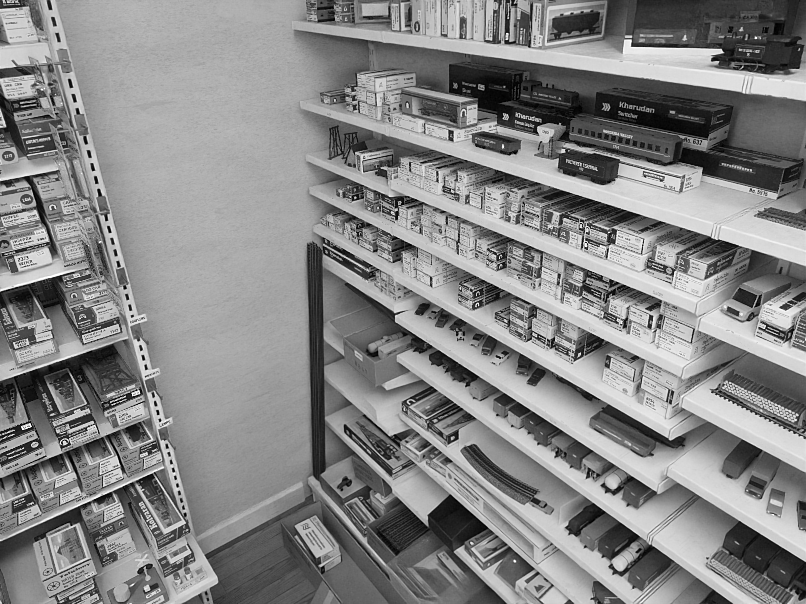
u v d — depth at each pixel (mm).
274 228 1964
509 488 1629
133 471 1627
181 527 1601
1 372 1374
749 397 1052
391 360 1841
